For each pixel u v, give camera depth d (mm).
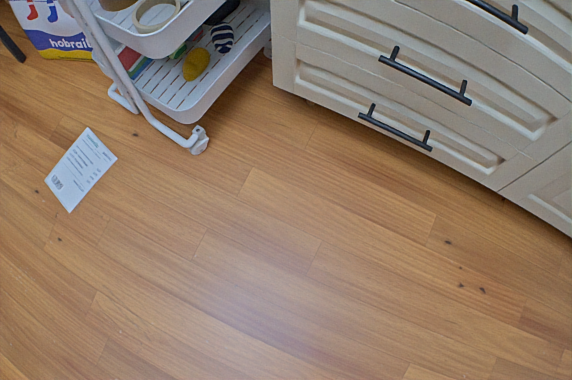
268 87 1114
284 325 941
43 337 917
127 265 979
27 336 915
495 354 904
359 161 1053
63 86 1131
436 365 905
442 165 1051
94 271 973
